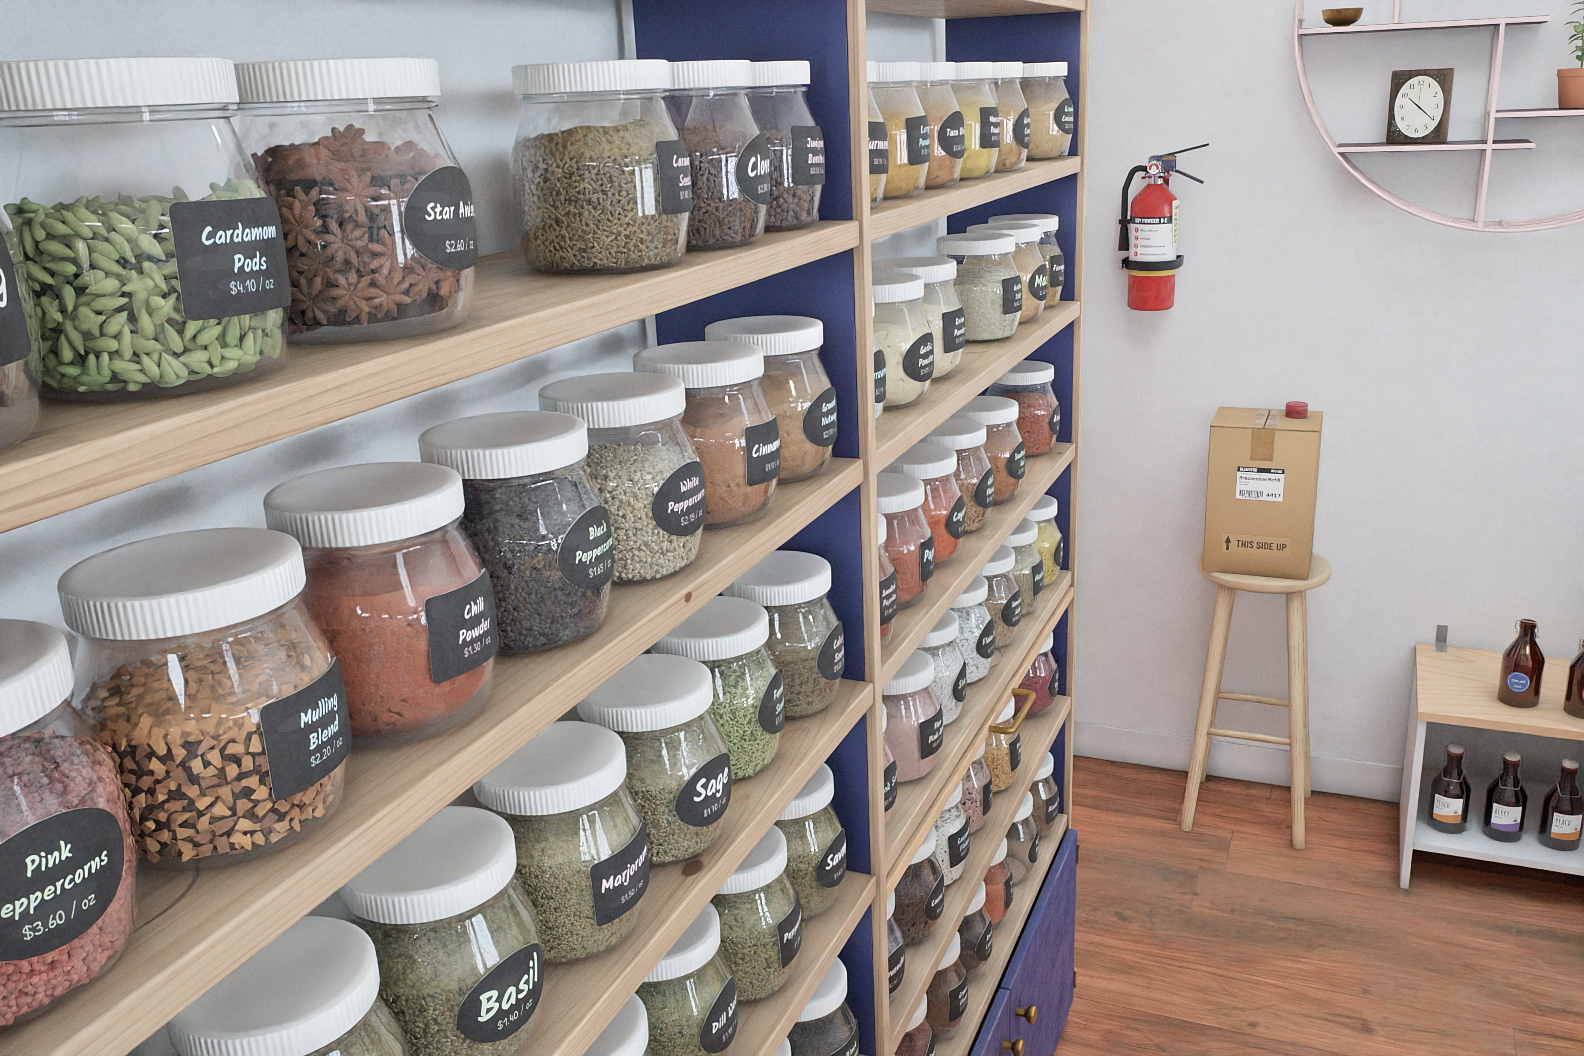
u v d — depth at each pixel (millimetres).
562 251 942
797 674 1306
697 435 1100
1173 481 3407
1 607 763
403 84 690
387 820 709
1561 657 3175
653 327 1425
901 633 1532
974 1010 1996
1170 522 3441
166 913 623
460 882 818
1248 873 3144
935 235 2295
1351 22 2862
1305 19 2988
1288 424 3026
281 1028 695
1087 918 3001
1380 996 2709
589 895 950
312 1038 703
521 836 937
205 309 584
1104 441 3445
